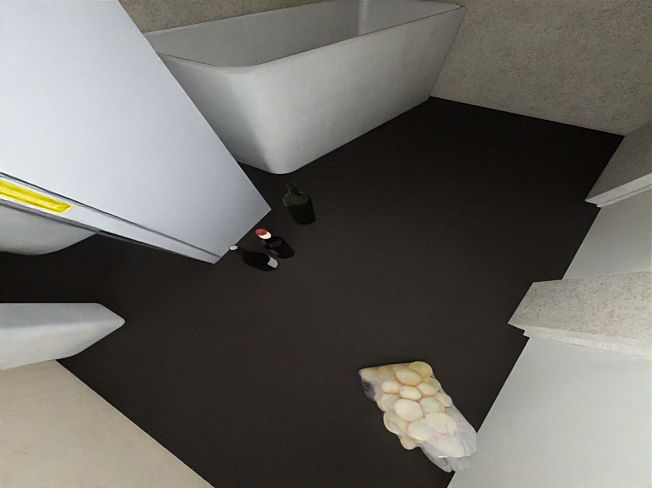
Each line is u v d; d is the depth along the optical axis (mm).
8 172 300
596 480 354
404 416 445
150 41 832
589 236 907
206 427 577
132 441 531
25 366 593
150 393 616
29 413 489
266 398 612
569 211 1017
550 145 1314
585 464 378
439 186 1104
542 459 426
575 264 827
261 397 614
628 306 475
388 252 883
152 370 647
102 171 389
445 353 680
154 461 510
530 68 1275
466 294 788
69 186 362
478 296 784
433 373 650
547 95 1355
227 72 638
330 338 701
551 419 470
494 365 663
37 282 798
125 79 352
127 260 852
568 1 1010
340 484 521
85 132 344
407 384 547
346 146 1288
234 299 769
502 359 672
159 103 409
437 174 1155
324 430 575
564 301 623
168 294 777
